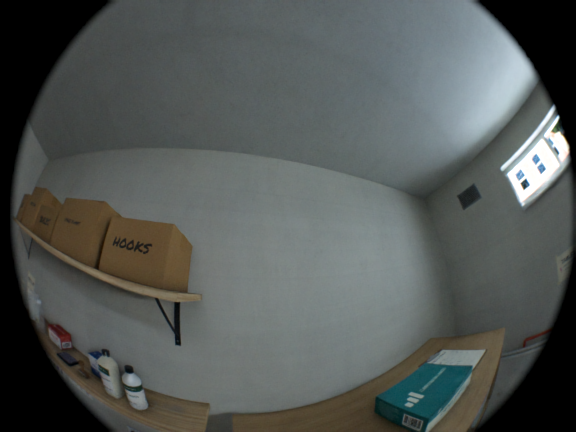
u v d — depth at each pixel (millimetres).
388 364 508
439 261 1033
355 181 1074
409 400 161
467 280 788
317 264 689
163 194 600
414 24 179
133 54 187
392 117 654
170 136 659
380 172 1063
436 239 1166
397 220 1041
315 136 798
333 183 980
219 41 314
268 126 726
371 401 277
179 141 706
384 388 335
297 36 340
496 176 569
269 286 582
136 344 269
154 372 240
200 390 278
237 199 718
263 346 458
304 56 420
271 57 418
